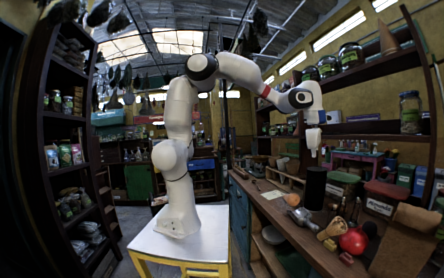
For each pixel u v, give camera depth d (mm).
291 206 587
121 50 4212
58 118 521
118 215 1744
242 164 2615
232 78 465
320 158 3389
